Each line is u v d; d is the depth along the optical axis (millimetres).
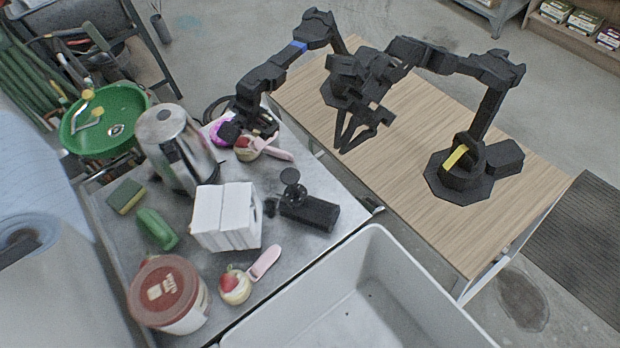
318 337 1190
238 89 950
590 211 1884
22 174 654
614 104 2217
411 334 1165
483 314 1692
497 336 1639
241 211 921
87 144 1337
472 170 1149
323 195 1102
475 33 2669
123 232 1110
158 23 2847
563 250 1797
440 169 1214
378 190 1254
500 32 2587
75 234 1122
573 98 2273
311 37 1081
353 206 1072
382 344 1159
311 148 2266
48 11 1891
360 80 704
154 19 2899
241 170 1182
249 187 955
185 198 1150
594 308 1652
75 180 1489
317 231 1043
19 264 750
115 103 1422
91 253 1158
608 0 2356
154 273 880
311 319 1193
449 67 728
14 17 1817
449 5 2864
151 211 1095
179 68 2823
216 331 931
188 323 882
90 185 1653
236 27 3012
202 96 2636
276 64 991
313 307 1143
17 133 730
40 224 629
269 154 1194
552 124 2190
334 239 1025
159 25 2861
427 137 1346
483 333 863
